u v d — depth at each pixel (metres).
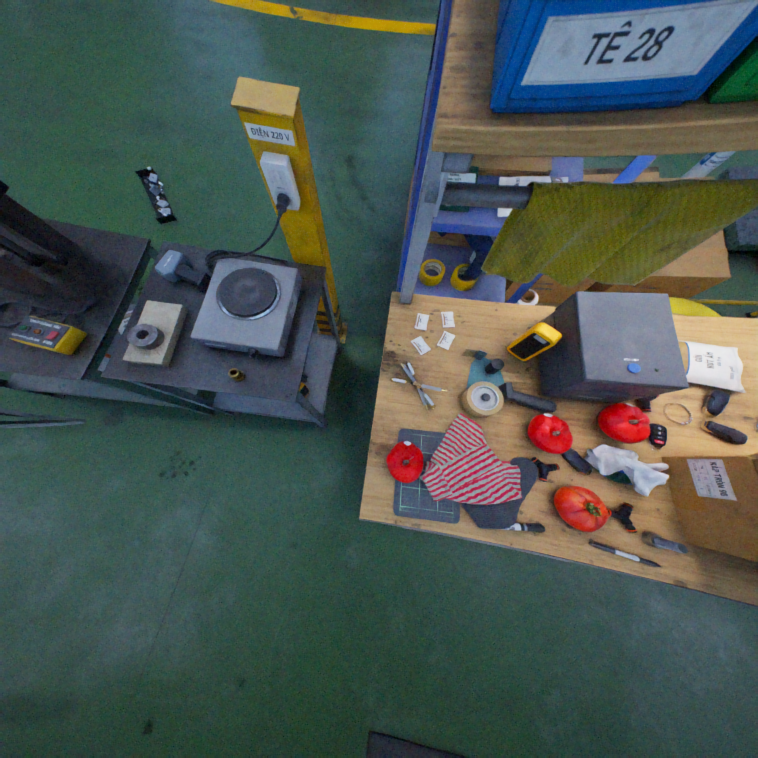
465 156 0.292
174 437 1.619
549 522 0.725
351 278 1.952
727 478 0.657
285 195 0.844
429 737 1.265
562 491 0.711
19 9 2.586
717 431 0.782
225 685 1.310
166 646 1.351
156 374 0.928
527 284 1.035
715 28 0.216
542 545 0.710
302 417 1.449
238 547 1.453
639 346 0.687
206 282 1.003
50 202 2.093
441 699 1.294
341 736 1.265
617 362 0.675
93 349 0.975
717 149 0.263
